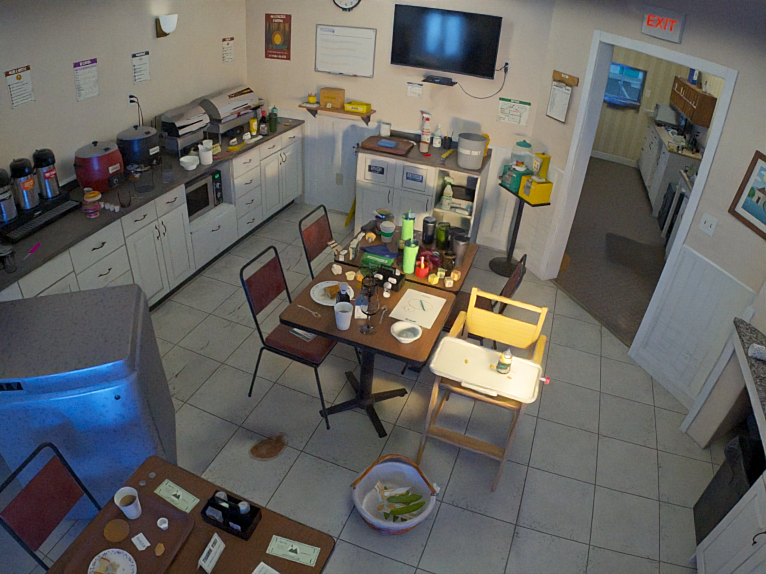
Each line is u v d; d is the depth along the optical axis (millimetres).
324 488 2451
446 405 3006
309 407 2913
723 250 2658
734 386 2492
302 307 2493
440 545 2217
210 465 2496
